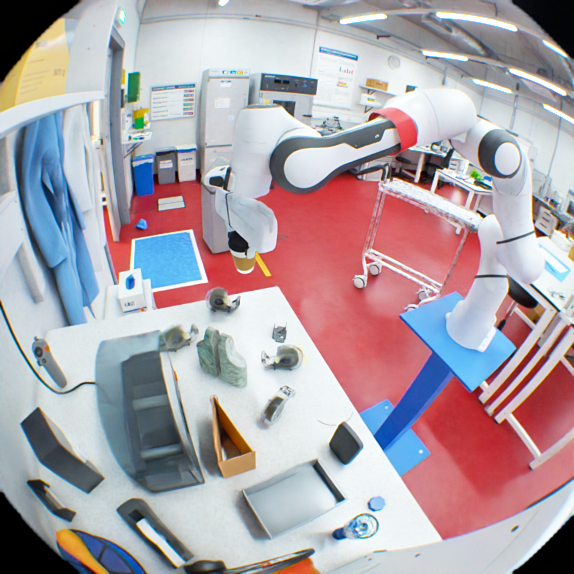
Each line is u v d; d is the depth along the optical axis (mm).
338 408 633
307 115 3832
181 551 303
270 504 439
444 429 1492
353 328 2131
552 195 4854
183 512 398
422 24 3792
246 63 3692
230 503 433
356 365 1860
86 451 437
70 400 520
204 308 842
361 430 590
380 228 3577
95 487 377
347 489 478
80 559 159
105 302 1529
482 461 1288
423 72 4822
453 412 1591
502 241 613
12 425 322
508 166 412
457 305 852
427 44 4341
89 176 956
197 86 3643
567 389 1679
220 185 540
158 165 3916
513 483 1114
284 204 3811
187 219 3221
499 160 411
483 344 814
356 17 2977
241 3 2883
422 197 1964
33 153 499
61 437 332
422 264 3002
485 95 5647
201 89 3703
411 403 1080
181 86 3523
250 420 586
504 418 1436
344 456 505
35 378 517
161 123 3779
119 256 2515
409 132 412
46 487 304
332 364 1849
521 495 1020
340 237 3236
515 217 544
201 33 3050
